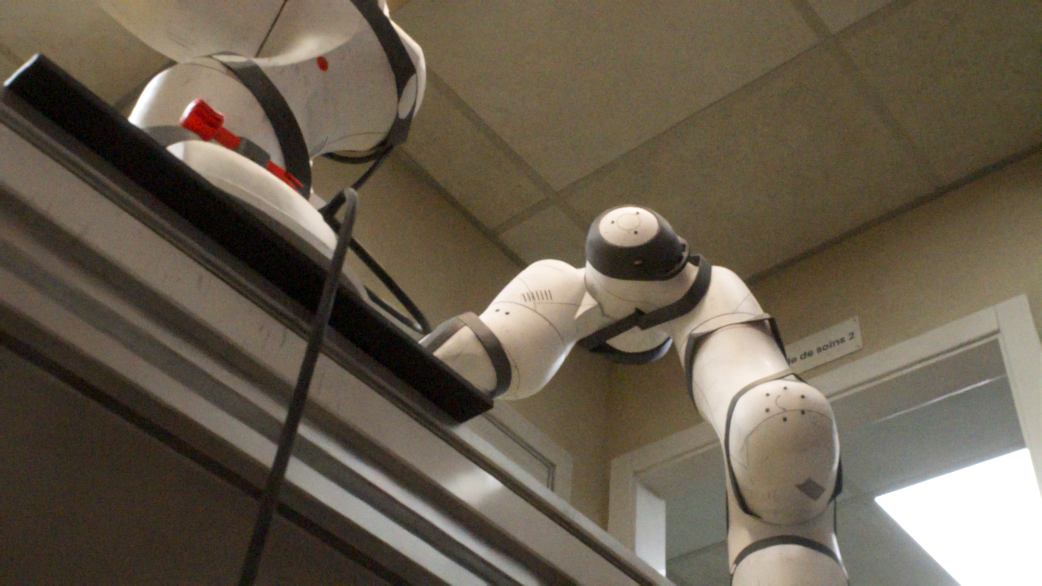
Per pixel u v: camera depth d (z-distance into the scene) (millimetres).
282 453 460
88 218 526
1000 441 3139
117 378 517
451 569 623
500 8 2340
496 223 2744
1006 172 2495
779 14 2299
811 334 2580
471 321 1368
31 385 525
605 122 2513
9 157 508
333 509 577
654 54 2385
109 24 2451
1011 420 3076
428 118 2547
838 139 2495
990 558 3516
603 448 2796
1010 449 3155
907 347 2366
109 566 713
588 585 690
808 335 2584
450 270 2602
